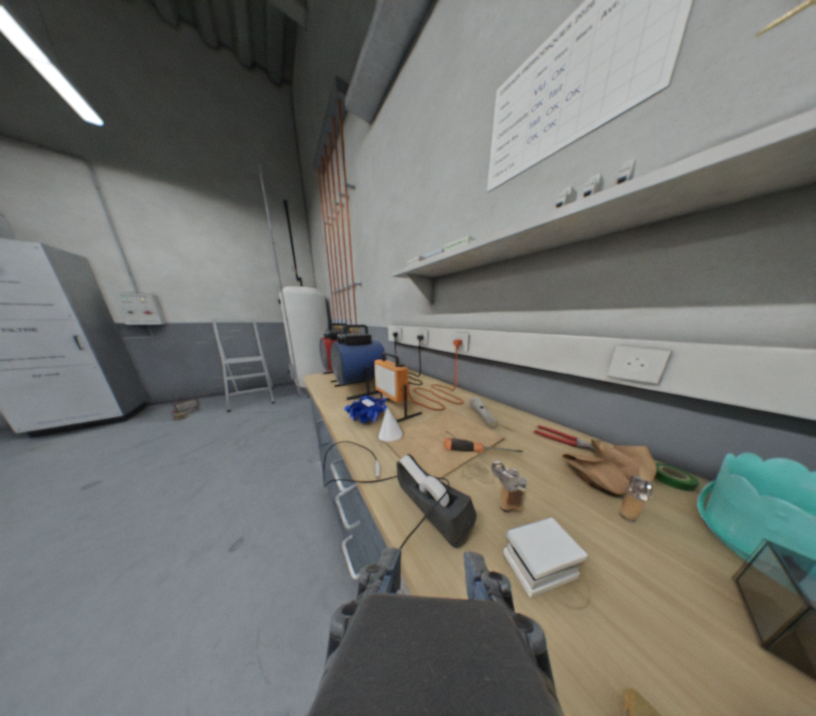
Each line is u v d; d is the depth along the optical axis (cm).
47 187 191.5
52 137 187.3
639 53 41.0
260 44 229.5
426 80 86.0
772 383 33.5
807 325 32.4
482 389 87.9
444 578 26.0
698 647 20.7
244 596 83.4
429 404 79.2
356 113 120.5
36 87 178.2
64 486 136.8
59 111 186.3
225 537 105.8
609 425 54.6
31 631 73.7
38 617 77.2
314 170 207.8
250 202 273.1
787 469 32.2
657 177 30.5
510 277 70.3
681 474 42.1
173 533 107.5
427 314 110.9
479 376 88.1
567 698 17.8
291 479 144.2
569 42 49.0
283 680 64.1
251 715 58.4
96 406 205.1
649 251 44.3
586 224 43.8
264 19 210.2
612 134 46.0
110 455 167.8
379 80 103.7
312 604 81.2
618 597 24.3
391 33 86.6
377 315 163.4
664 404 46.0
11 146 178.0
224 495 130.8
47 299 175.8
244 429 208.5
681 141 39.0
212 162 245.8
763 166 27.1
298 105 253.4
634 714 16.1
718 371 37.5
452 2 71.4
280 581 88.2
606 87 45.3
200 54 222.6
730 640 21.1
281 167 282.6
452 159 81.8
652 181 30.9
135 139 212.1
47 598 82.4
